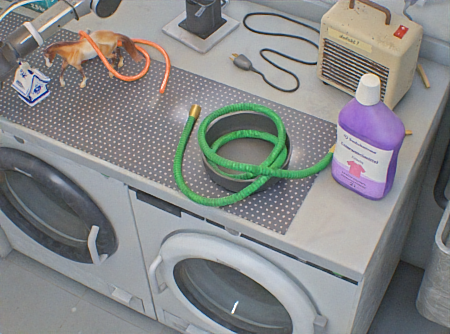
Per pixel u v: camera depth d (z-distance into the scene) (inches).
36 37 58.10
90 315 91.86
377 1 67.42
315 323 67.73
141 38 71.37
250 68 67.53
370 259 55.25
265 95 66.00
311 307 66.98
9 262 97.06
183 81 67.25
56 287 94.52
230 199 56.47
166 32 71.36
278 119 59.86
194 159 61.42
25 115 65.20
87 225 74.76
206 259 67.91
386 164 54.71
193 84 66.97
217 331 83.41
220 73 67.94
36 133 63.94
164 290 82.11
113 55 66.23
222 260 65.94
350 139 54.70
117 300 88.89
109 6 60.05
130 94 66.41
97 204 75.27
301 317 66.92
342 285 62.72
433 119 63.87
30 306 92.79
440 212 84.86
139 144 62.62
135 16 73.54
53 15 58.69
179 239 68.83
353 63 61.78
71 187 72.50
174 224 69.42
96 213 73.98
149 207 69.39
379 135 52.69
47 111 65.41
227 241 66.02
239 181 56.96
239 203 58.46
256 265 64.91
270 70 68.02
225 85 66.77
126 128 63.82
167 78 67.13
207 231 67.99
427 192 83.47
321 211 57.89
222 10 73.71
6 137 73.75
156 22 72.83
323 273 62.79
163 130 63.55
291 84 66.80
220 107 65.06
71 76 68.16
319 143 62.15
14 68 58.13
